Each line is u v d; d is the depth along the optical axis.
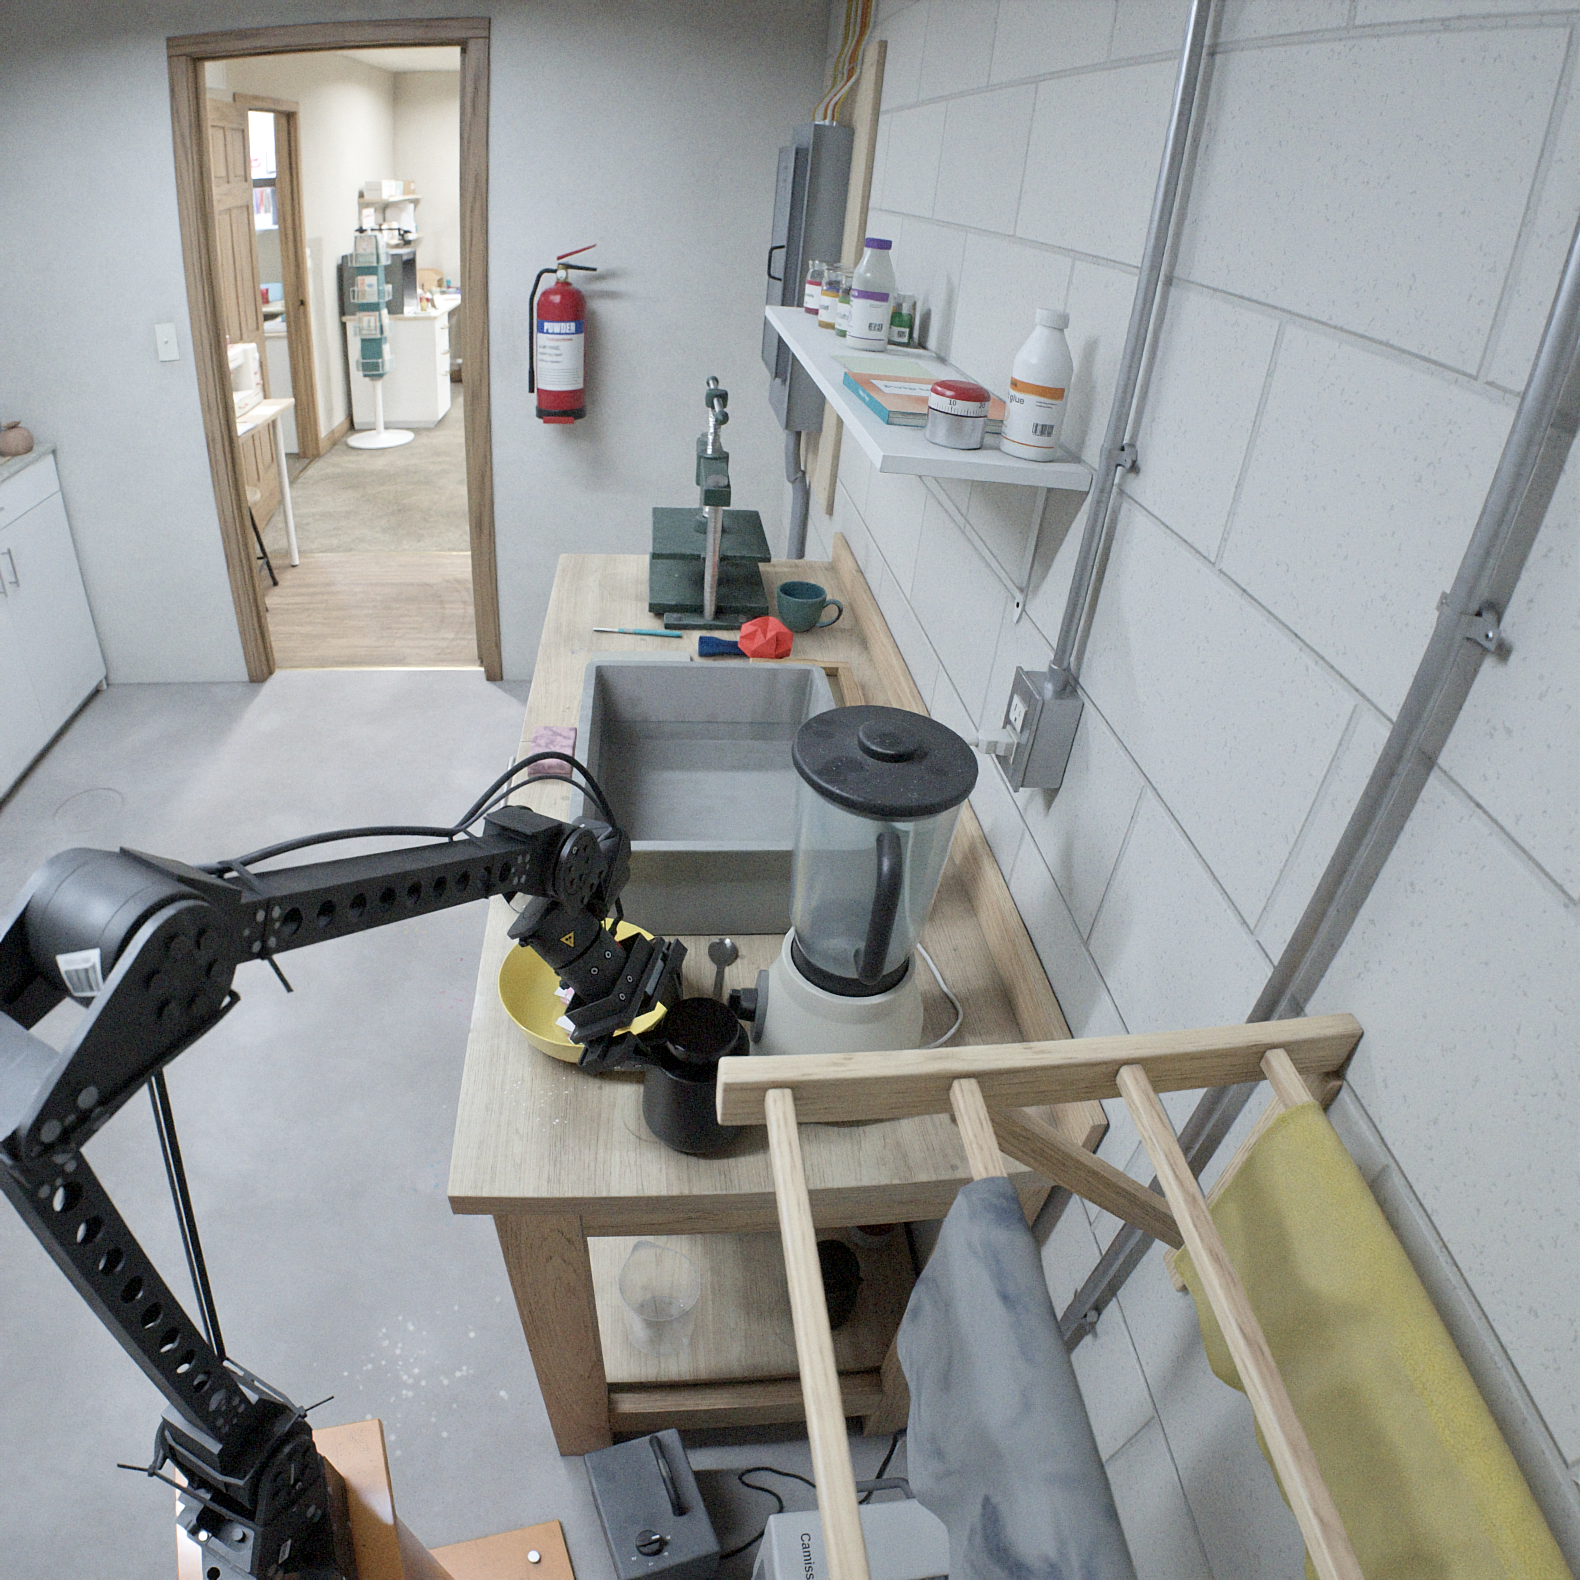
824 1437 0.341
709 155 2.421
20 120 2.009
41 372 2.443
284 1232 1.587
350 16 2.052
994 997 1.098
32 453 2.469
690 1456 1.362
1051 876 1.037
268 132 5.929
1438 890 0.485
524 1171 0.854
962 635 1.335
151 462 2.680
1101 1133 0.882
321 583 3.886
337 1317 1.472
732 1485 1.329
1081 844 0.964
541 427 2.828
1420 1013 0.494
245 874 0.439
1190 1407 0.689
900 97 1.568
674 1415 1.265
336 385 5.607
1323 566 0.584
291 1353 1.402
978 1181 0.450
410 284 5.791
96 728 2.854
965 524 1.313
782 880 1.095
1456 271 0.438
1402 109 0.453
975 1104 0.488
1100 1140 0.895
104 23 1.916
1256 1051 0.532
